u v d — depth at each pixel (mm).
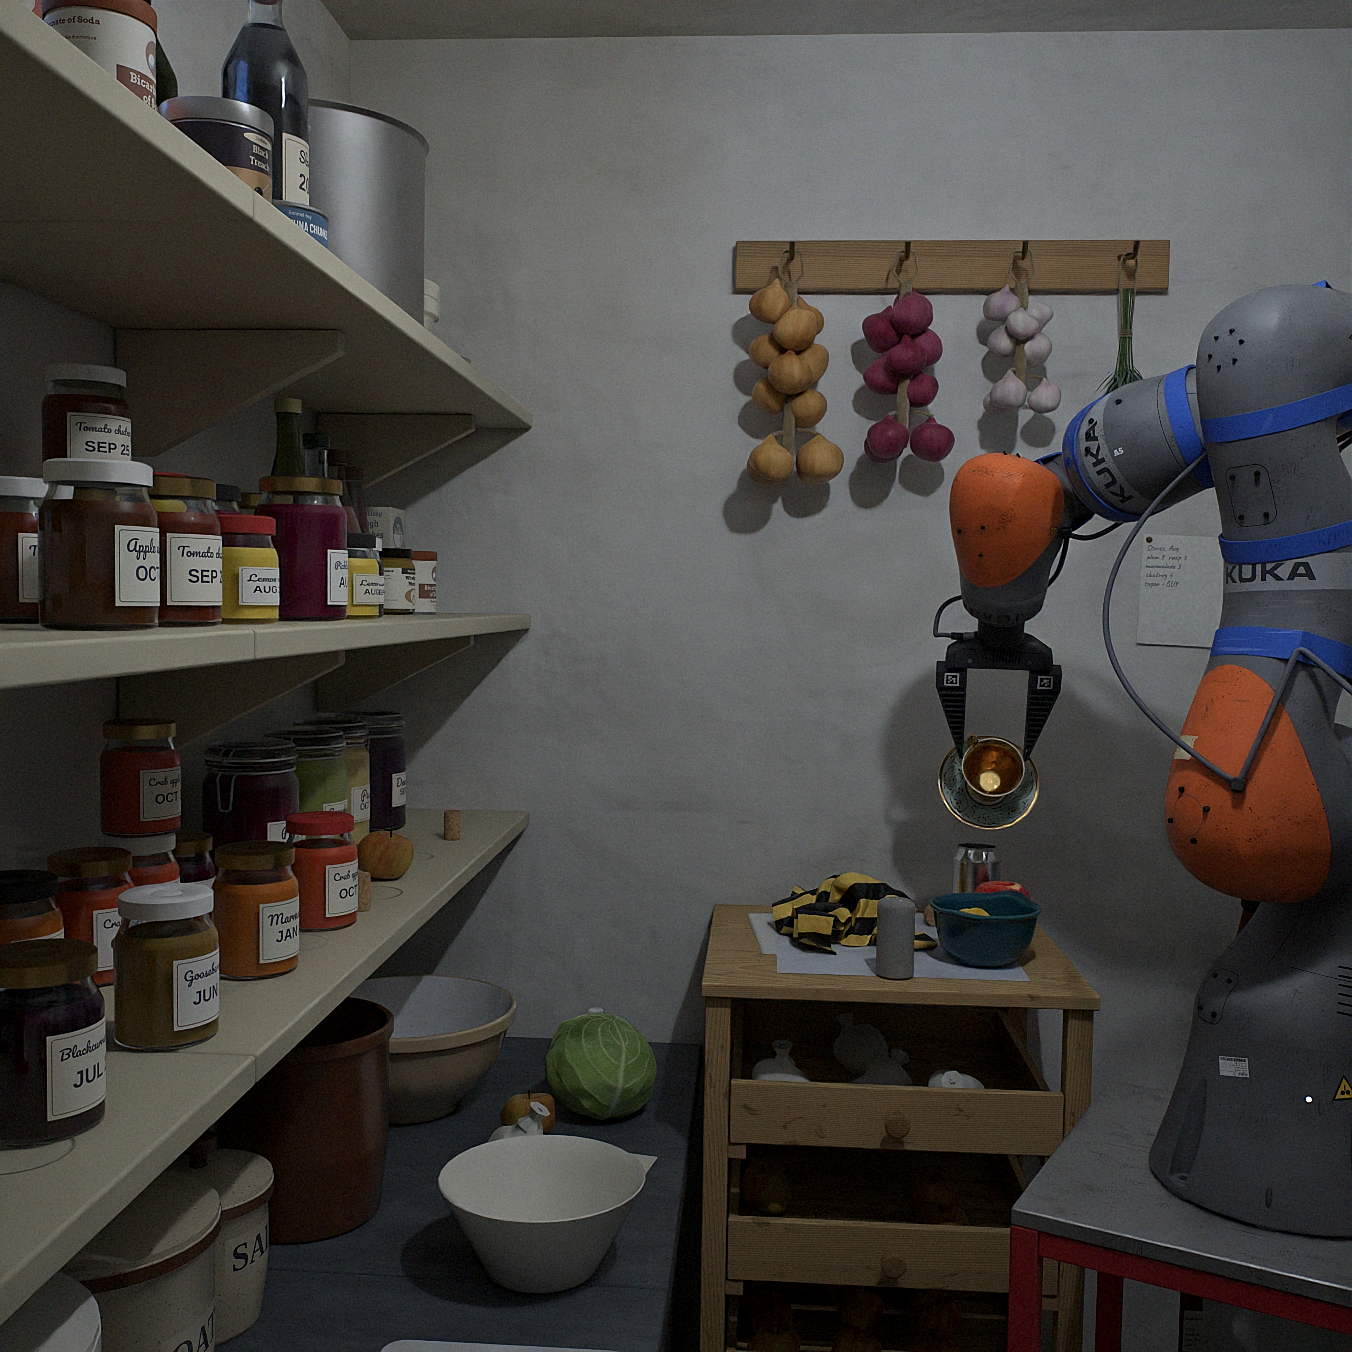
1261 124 1957
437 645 1917
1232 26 1940
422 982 1942
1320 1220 1195
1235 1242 1184
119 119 737
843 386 2017
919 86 1985
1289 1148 1215
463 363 1575
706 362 2028
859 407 2017
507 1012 1777
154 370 1317
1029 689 1706
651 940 2086
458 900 2103
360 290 1174
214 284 1123
